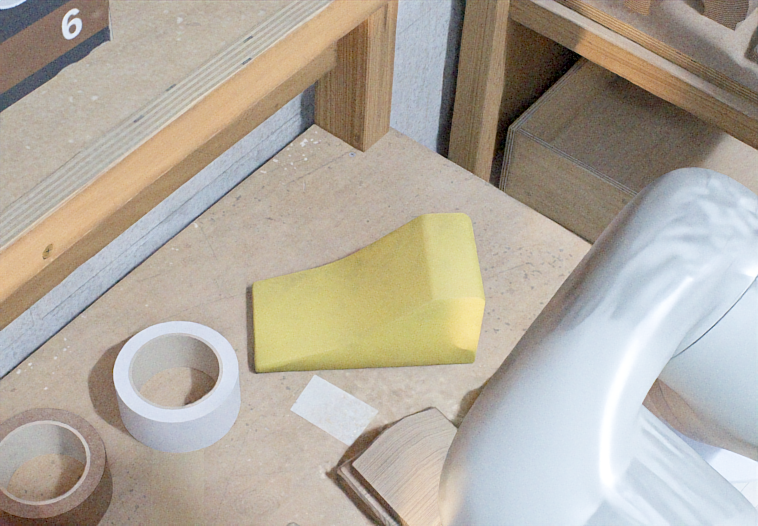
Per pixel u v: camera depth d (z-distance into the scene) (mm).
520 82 1806
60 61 634
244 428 1150
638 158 1866
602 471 417
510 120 1851
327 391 1179
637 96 1951
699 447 564
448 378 1194
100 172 582
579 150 1871
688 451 444
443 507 444
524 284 1268
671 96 1450
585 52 1495
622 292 438
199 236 1290
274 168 1353
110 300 1234
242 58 634
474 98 1628
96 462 1066
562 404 424
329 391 1179
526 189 1792
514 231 1311
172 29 664
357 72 1295
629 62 1460
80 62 646
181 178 1187
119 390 1112
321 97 1359
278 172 1350
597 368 427
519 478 420
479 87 1610
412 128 1655
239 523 1090
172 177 1174
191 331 1156
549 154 1720
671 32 1446
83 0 622
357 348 1168
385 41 1279
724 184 466
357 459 1097
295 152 1369
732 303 447
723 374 454
